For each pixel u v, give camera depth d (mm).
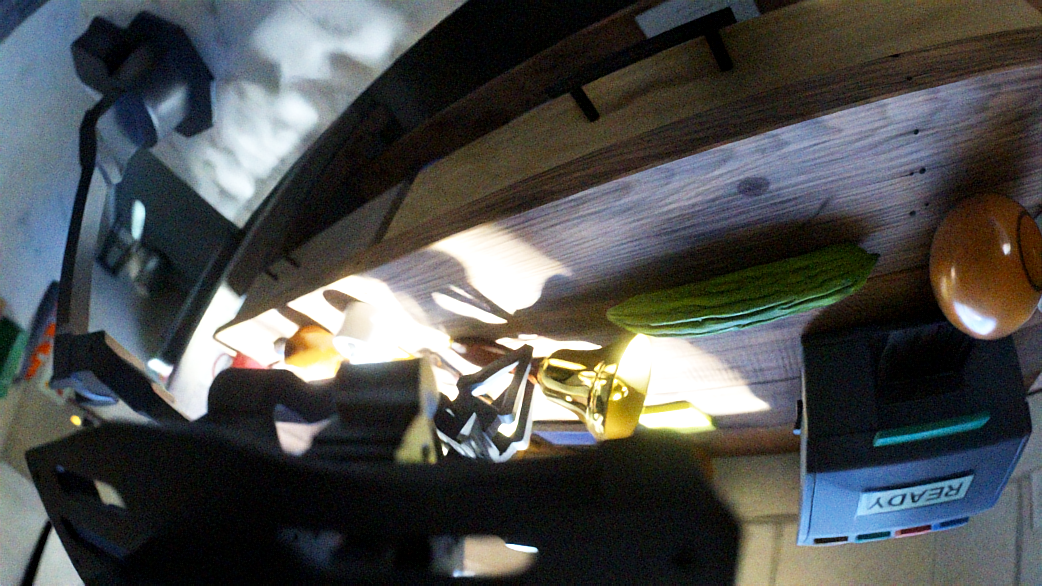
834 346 272
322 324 522
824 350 275
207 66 396
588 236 274
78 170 1439
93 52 319
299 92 416
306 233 1048
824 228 214
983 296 126
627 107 306
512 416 326
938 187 162
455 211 329
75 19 662
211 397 84
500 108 920
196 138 511
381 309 434
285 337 622
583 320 359
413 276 365
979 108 118
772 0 570
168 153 555
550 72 819
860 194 187
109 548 58
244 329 666
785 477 536
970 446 166
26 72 563
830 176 186
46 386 1987
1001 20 115
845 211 200
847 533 248
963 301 139
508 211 279
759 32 261
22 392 1744
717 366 372
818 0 238
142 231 2751
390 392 81
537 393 527
